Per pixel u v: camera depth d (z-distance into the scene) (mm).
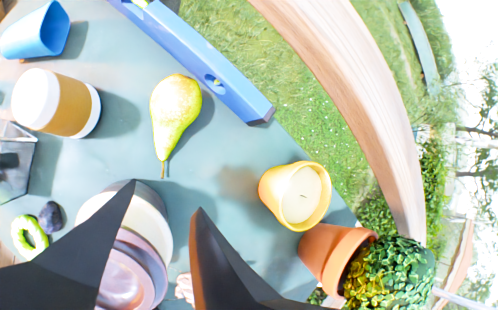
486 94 3526
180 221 225
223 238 78
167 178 216
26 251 104
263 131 271
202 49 174
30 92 64
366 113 137
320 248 264
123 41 174
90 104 138
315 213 243
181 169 223
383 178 189
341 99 145
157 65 199
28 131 122
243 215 265
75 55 145
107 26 160
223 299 58
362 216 2255
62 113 97
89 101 135
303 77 1812
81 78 155
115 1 143
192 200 231
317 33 107
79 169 164
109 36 164
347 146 2209
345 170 2201
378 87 142
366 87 131
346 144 2161
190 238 85
